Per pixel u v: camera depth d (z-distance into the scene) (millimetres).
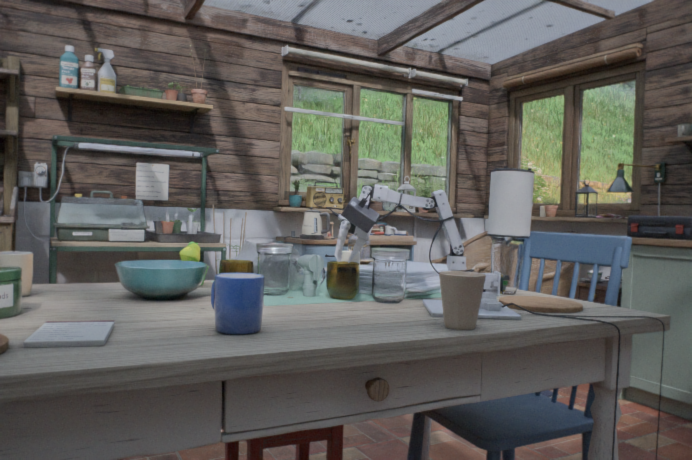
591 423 1459
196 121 3598
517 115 4524
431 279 1487
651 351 2942
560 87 4134
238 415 854
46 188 3209
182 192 3574
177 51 3524
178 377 750
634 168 3621
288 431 900
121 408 778
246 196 3775
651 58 3480
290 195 3795
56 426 740
